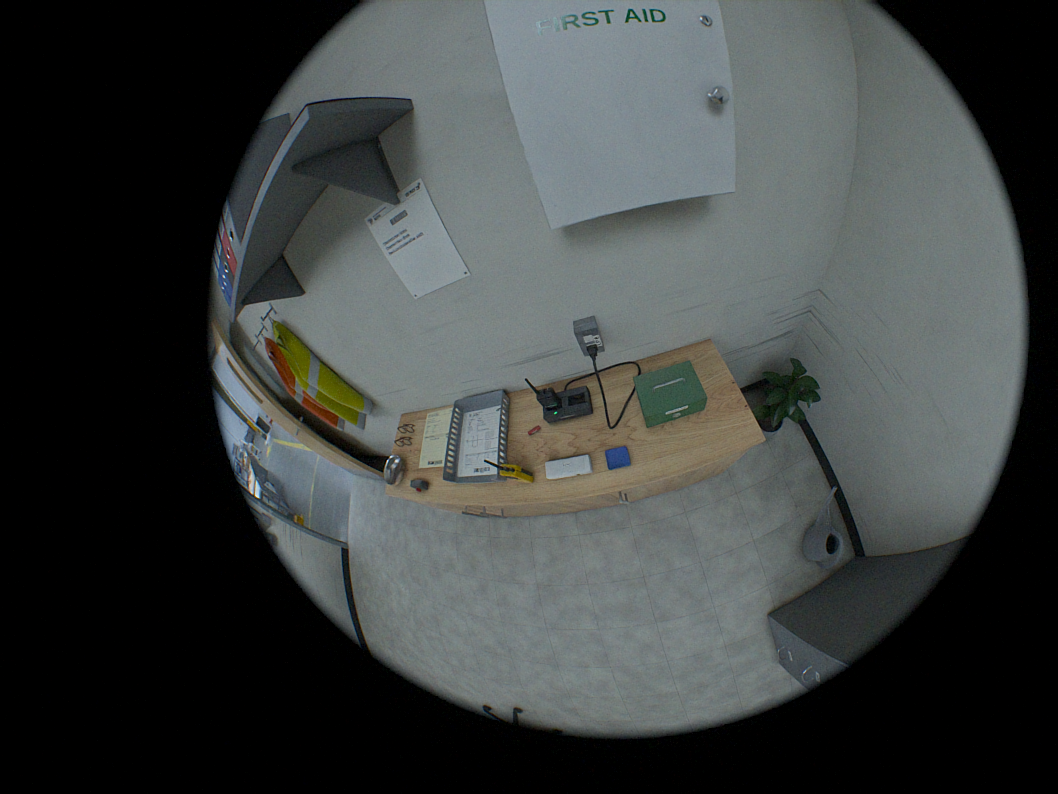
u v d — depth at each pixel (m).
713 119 0.291
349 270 0.411
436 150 0.330
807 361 1.076
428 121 0.280
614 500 0.887
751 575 0.682
